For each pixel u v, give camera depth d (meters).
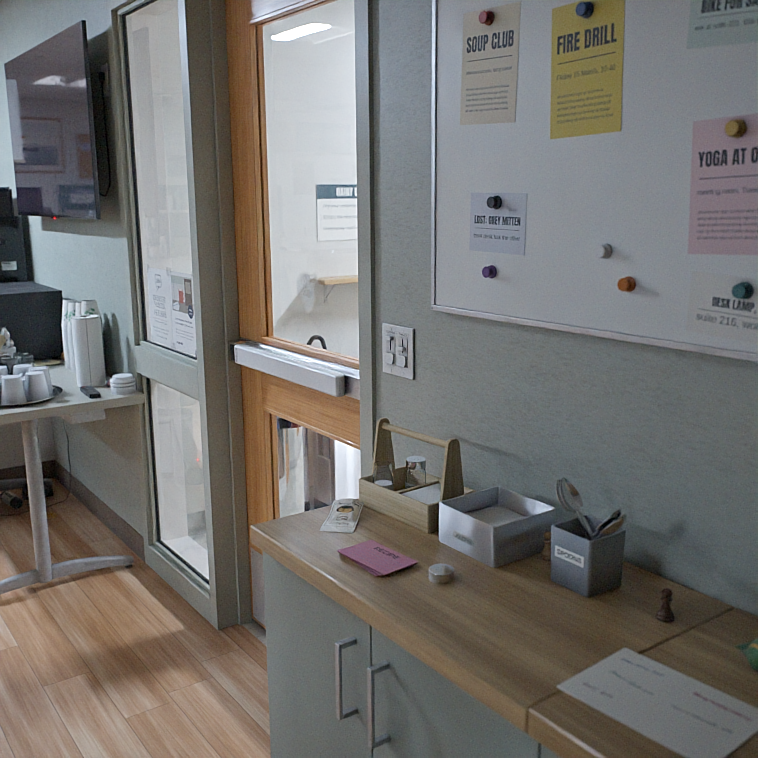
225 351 2.836
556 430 1.557
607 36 1.334
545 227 1.492
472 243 1.650
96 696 2.611
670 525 1.378
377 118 1.877
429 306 1.813
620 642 1.192
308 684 1.568
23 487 4.404
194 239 2.732
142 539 3.585
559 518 1.580
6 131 4.592
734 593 1.297
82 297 3.850
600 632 1.219
